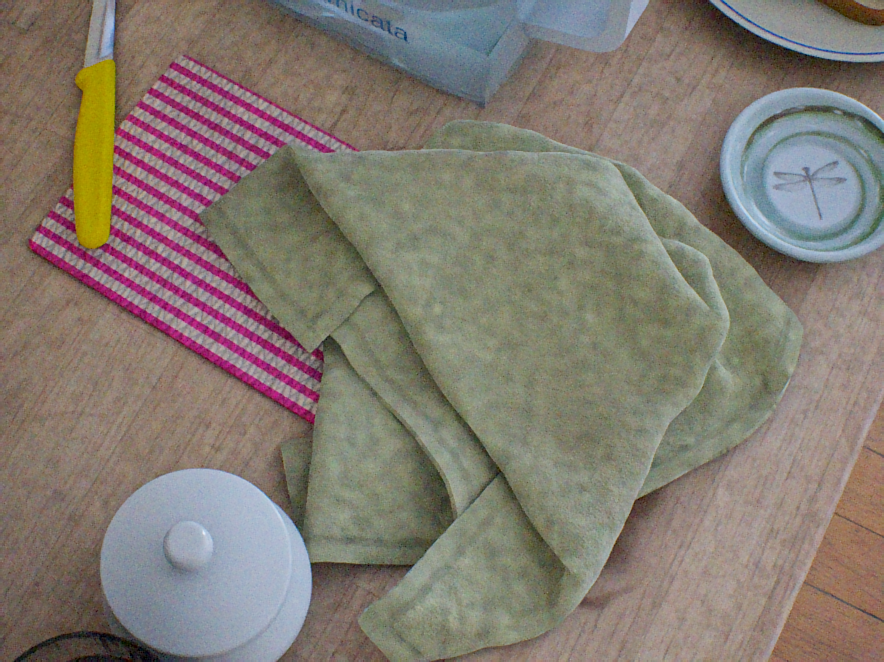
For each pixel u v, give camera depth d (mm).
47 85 794
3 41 805
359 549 682
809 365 734
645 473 687
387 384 710
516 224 719
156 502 627
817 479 711
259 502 631
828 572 1580
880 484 1620
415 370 716
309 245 741
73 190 764
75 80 786
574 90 796
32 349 733
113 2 811
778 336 725
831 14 809
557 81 798
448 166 726
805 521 702
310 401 720
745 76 801
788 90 770
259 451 713
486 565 672
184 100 786
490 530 678
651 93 796
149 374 728
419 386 711
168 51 803
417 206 721
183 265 748
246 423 719
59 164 775
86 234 737
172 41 806
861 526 1601
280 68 799
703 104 793
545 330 711
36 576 687
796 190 763
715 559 695
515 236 719
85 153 759
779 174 767
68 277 749
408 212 720
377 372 713
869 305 748
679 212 740
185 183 767
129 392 724
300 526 695
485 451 694
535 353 708
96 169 754
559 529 669
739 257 739
